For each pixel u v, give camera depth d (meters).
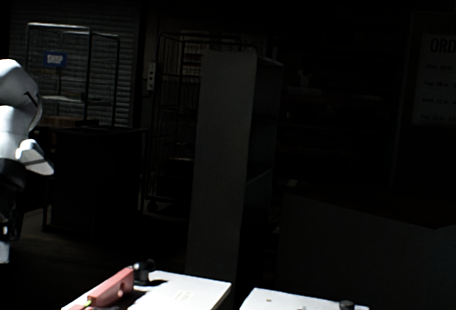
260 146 3.656
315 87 3.905
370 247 2.382
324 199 2.572
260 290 1.408
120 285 1.276
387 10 7.052
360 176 4.156
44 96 6.232
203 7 7.621
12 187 0.945
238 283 3.348
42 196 5.564
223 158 2.908
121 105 7.961
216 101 2.893
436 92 3.650
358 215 2.422
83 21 7.998
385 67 7.119
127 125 7.912
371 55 4.155
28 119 1.005
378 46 3.721
